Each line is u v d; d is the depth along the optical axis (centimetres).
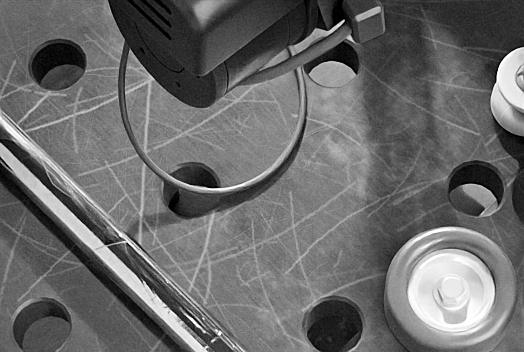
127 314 68.3
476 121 70.8
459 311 64.0
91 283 68.8
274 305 68.2
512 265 68.5
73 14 73.3
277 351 67.5
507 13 72.6
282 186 70.0
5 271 69.1
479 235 64.2
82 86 72.0
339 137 70.7
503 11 72.6
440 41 72.2
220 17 44.2
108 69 72.2
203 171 71.0
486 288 64.1
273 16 46.9
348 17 48.6
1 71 72.4
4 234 69.7
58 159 70.8
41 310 70.0
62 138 71.1
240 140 70.8
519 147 70.3
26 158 68.5
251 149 70.7
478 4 72.8
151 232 69.5
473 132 70.6
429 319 63.6
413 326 63.0
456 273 64.5
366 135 70.7
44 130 71.3
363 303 68.1
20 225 69.8
